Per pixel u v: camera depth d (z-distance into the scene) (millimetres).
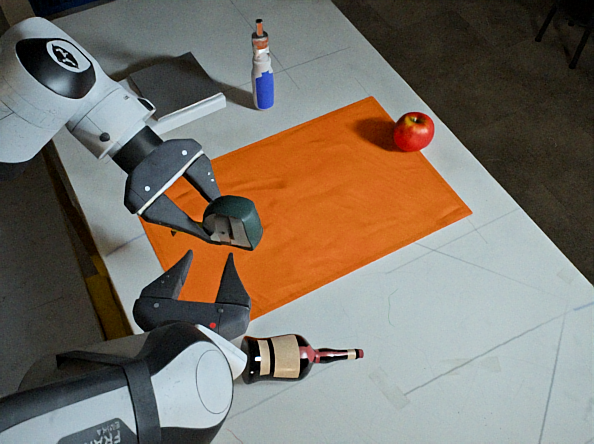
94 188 1007
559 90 2392
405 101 1119
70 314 997
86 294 1017
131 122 755
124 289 902
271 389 818
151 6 1273
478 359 842
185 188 1006
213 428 464
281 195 997
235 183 1011
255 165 1033
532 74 2443
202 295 896
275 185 1009
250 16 1255
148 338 468
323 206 985
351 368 835
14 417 340
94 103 740
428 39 2561
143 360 424
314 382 824
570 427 790
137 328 867
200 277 913
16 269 1044
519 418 797
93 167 1032
